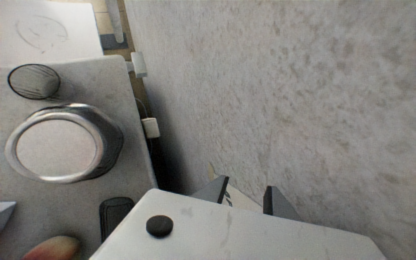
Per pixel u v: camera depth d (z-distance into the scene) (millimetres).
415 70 51
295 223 59
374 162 67
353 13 61
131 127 465
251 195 167
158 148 1268
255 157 144
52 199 428
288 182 115
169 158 811
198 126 270
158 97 632
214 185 106
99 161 308
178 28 243
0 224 394
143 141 476
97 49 1101
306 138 94
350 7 62
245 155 159
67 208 436
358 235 57
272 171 128
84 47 1084
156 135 492
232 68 143
